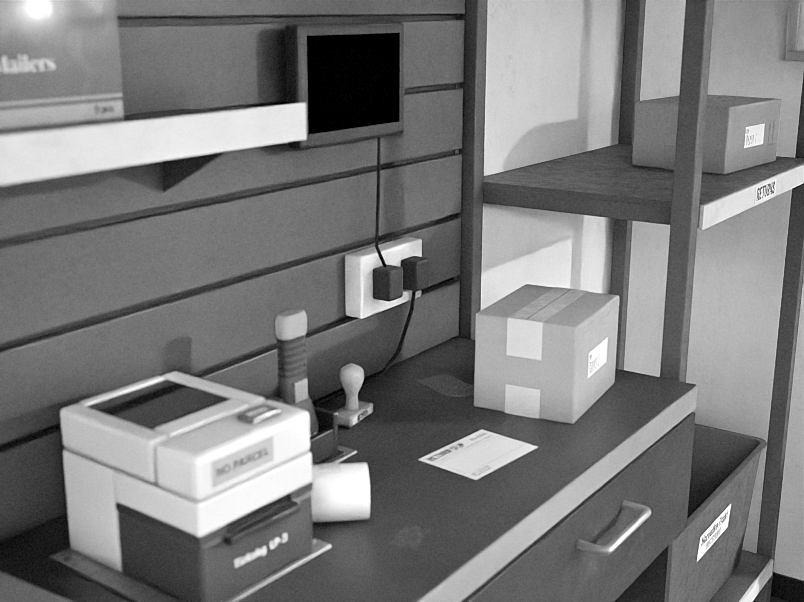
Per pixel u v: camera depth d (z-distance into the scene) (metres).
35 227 1.050
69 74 0.868
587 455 1.297
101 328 1.137
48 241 1.065
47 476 1.108
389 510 1.154
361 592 0.993
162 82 1.154
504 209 1.858
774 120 1.904
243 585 0.986
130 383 1.182
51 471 1.111
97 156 0.887
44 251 1.063
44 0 0.839
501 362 1.417
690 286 1.536
